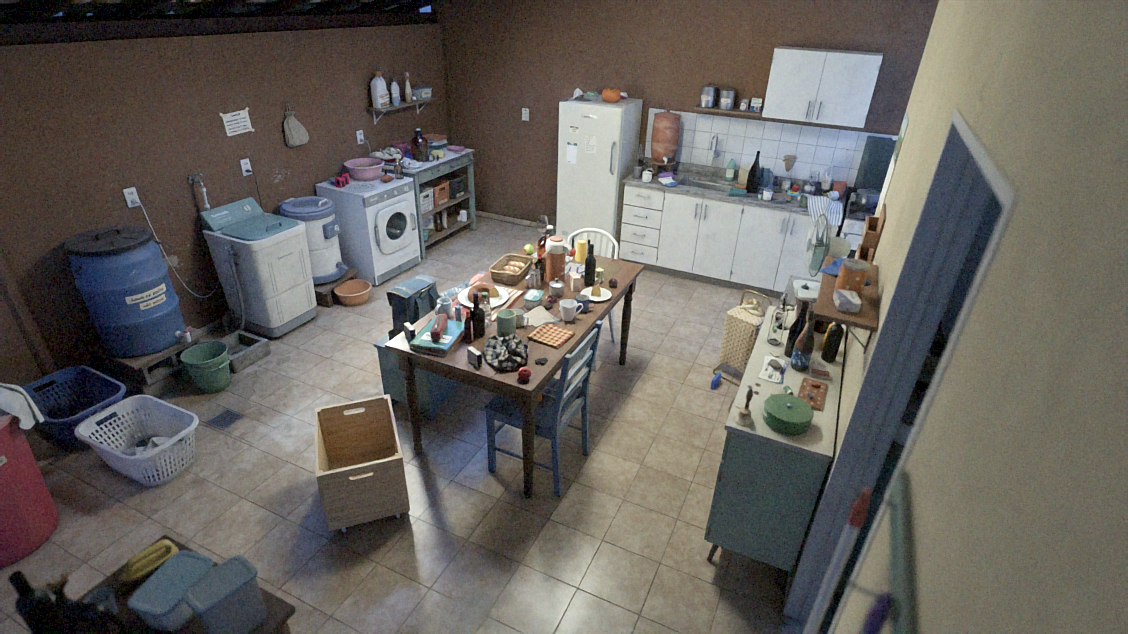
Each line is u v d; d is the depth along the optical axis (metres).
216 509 2.986
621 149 5.236
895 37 4.494
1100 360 0.516
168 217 3.984
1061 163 0.725
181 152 3.960
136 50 3.571
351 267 5.248
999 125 1.070
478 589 2.642
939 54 2.223
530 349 2.975
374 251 5.060
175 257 4.093
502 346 2.940
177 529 2.870
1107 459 0.467
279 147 4.642
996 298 0.839
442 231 6.082
